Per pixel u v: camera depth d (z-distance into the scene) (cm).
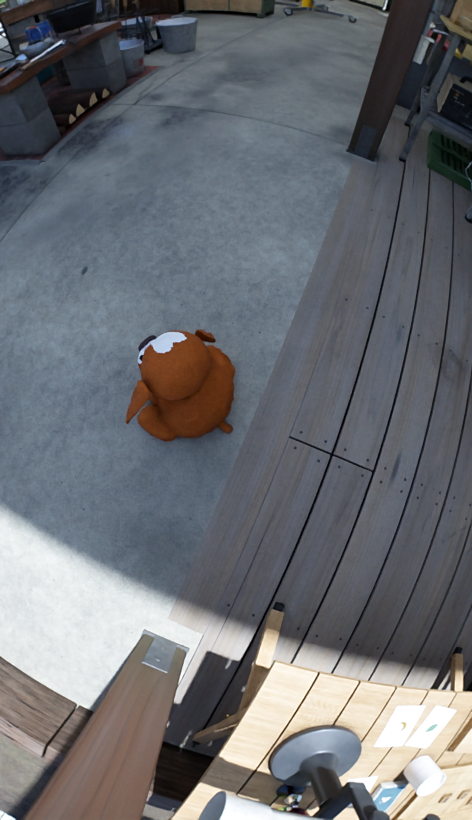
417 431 87.9
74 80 112.4
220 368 83.0
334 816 22.2
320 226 102.1
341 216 102.9
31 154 112.6
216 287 96.9
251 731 36.8
